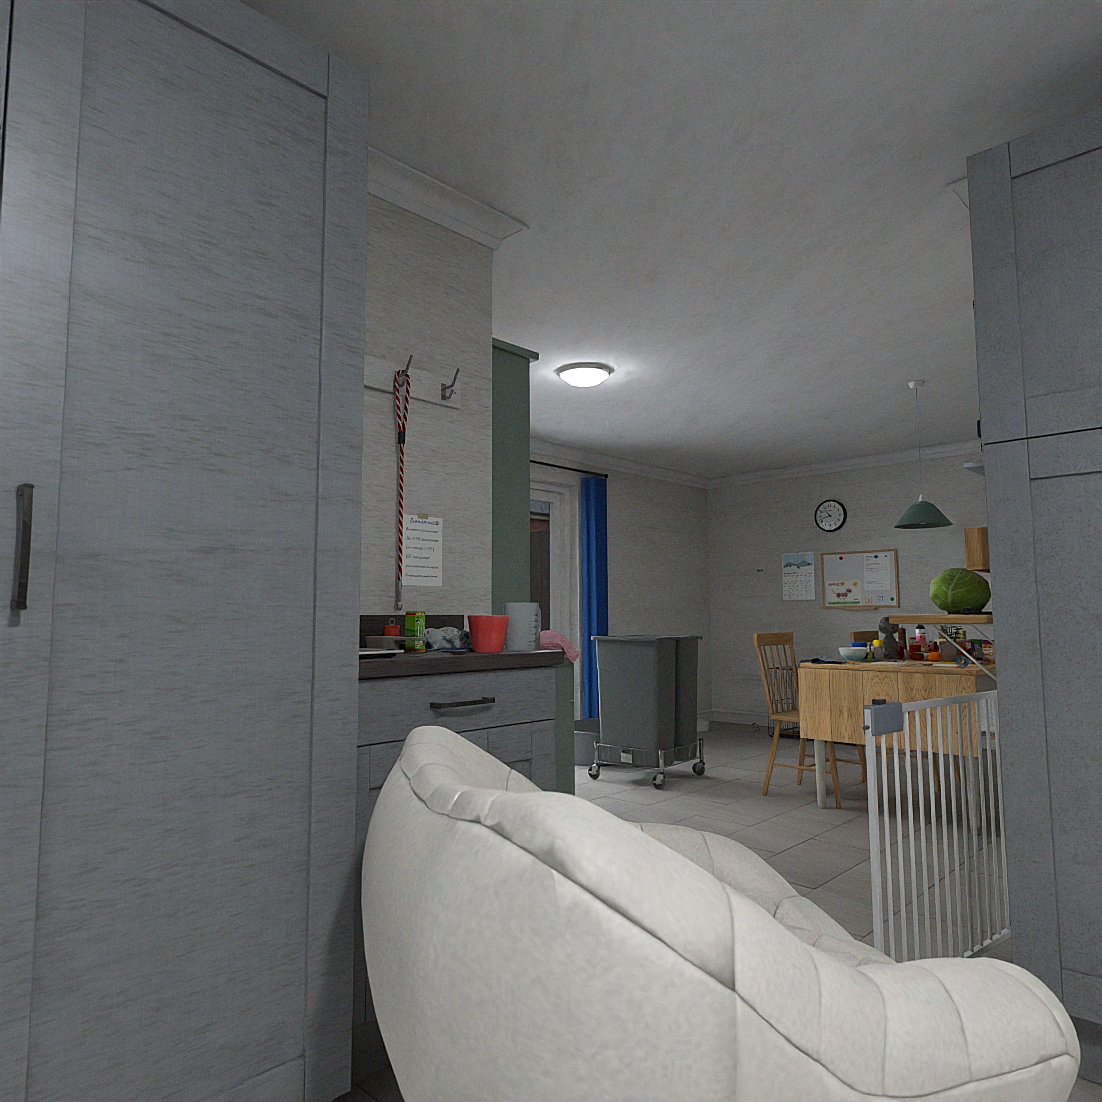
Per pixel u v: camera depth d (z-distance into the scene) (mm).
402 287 2343
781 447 6140
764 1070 745
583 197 2463
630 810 4004
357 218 1529
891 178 2365
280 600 1370
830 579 6672
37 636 1093
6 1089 1033
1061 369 1736
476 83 1935
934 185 2405
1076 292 1725
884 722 1961
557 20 1732
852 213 2570
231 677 1298
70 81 1172
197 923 1232
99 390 1182
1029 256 1795
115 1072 1135
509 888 804
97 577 1162
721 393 4642
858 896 2761
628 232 2690
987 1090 867
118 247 1215
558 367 4142
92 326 1181
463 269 2527
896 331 3641
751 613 7187
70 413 1151
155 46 1278
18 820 1062
